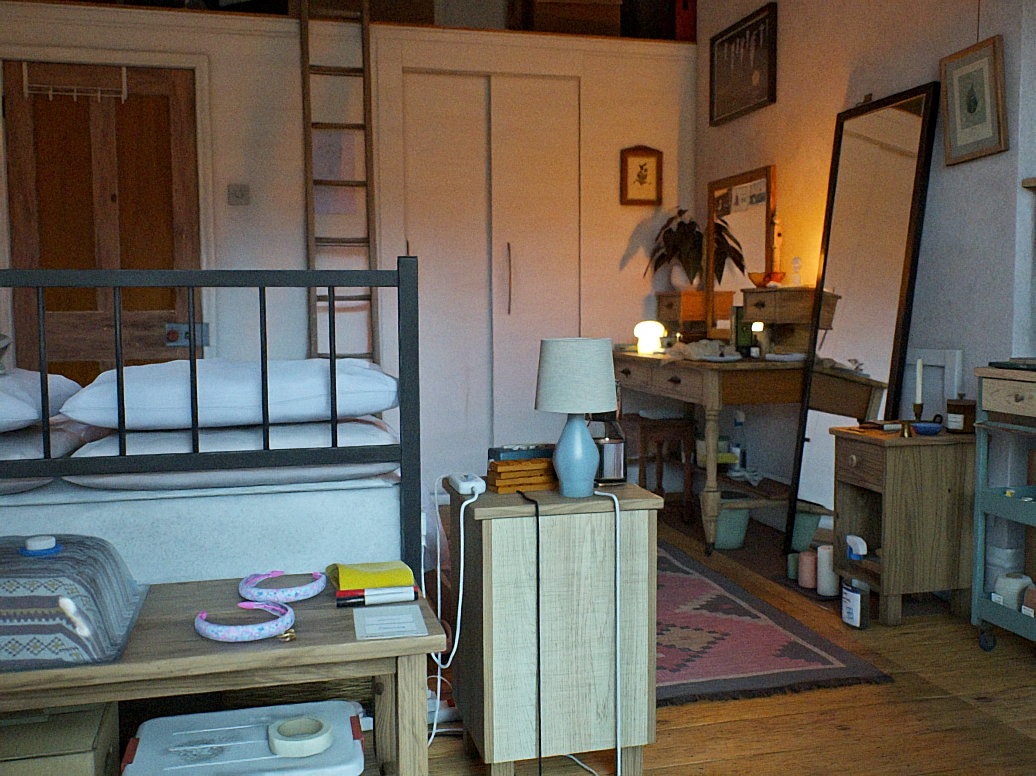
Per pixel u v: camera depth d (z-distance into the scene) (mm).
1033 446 2935
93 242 4301
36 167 4224
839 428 3094
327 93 4488
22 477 1778
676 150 4924
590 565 1864
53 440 2062
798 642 2767
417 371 1938
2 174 4169
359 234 4568
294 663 1420
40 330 1771
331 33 4467
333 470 1971
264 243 4467
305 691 2318
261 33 4396
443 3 5701
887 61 3430
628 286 4912
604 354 1866
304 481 1986
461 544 1856
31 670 1338
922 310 3282
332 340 1900
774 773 2009
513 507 1819
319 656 1428
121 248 4330
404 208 4653
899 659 2650
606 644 1884
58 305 4284
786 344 4037
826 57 3795
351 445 1974
